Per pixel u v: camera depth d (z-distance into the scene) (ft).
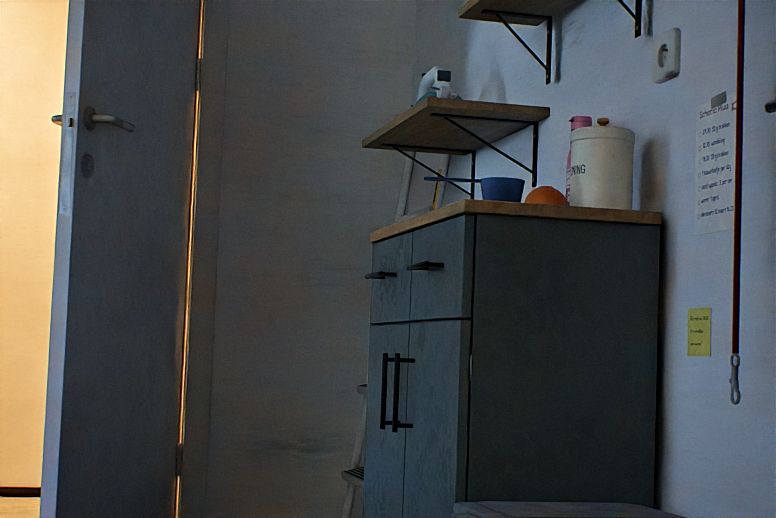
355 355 12.671
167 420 11.941
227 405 12.348
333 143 12.754
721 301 6.746
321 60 12.779
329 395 12.585
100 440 10.569
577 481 7.118
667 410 7.266
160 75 11.618
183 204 12.214
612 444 7.180
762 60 6.482
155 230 11.580
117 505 10.915
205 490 12.200
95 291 10.423
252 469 12.365
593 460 7.148
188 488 12.164
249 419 12.388
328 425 12.564
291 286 12.566
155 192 11.563
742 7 6.347
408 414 7.943
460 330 7.028
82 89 10.126
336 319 12.649
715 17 6.978
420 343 7.772
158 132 11.601
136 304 11.210
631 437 7.209
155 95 11.518
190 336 12.258
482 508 6.488
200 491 12.188
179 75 12.053
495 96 10.471
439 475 7.252
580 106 8.735
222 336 12.378
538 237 7.155
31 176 15.939
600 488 7.147
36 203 15.932
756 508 6.305
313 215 12.661
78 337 10.146
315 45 12.774
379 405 8.648
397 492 8.089
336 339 12.637
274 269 12.537
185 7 12.162
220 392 12.340
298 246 12.607
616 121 8.153
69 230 10.000
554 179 9.121
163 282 11.782
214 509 12.257
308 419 12.522
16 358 15.761
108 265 10.649
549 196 8.300
